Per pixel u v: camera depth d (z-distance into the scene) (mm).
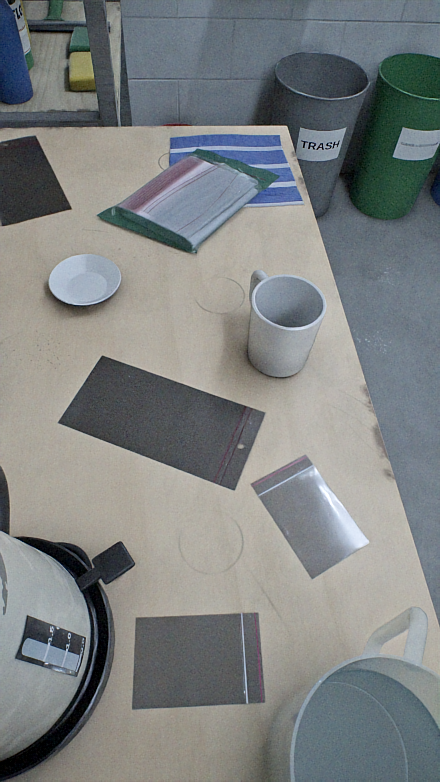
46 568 362
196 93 1986
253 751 403
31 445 536
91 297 648
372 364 1755
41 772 388
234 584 471
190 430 555
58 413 559
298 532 501
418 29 1872
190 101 2009
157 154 829
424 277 2003
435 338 1834
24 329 620
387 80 1963
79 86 985
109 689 420
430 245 2108
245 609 460
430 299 1939
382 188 2064
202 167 788
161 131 866
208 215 729
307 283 560
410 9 1814
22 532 487
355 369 613
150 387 583
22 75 931
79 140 839
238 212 760
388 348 1797
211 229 725
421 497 1498
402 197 2090
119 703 415
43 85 1003
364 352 1782
